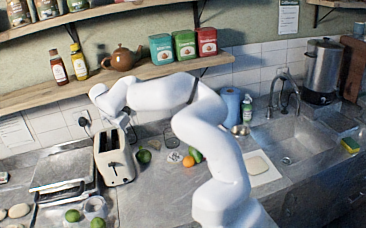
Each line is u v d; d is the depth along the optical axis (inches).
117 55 37.60
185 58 41.30
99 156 38.31
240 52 51.27
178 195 39.23
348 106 58.03
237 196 20.42
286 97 61.74
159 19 42.89
